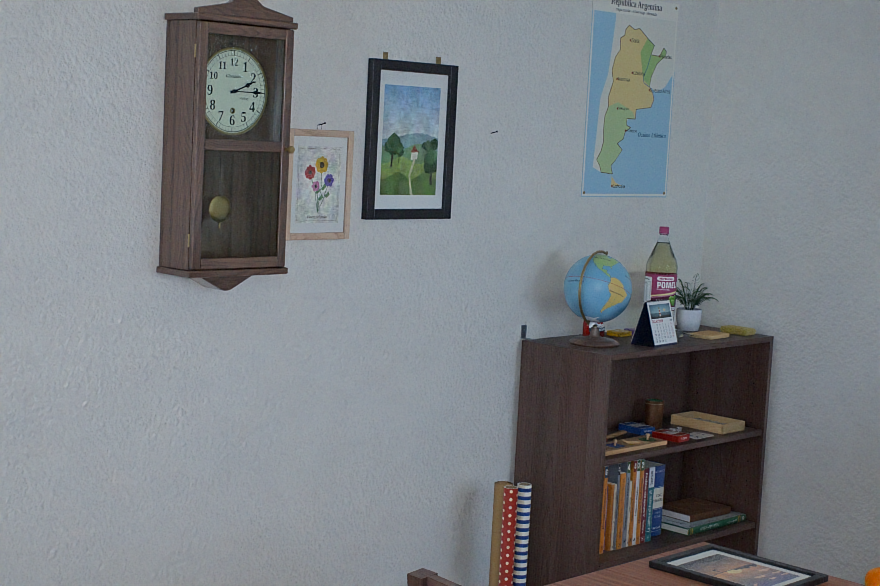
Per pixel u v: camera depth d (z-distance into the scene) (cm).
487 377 448.9
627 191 486.7
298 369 396.0
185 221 353.1
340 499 411.8
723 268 514.8
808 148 490.7
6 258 332.4
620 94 478.7
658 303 458.9
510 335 454.2
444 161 424.2
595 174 474.2
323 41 389.9
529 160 451.7
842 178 482.8
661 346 456.2
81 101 341.4
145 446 364.2
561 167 462.5
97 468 355.2
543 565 452.3
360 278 408.2
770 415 504.4
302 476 401.1
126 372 358.0
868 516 481.2
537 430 451.9
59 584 351.2
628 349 446.3
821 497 492.5
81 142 342.6
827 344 488.8
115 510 360.1
